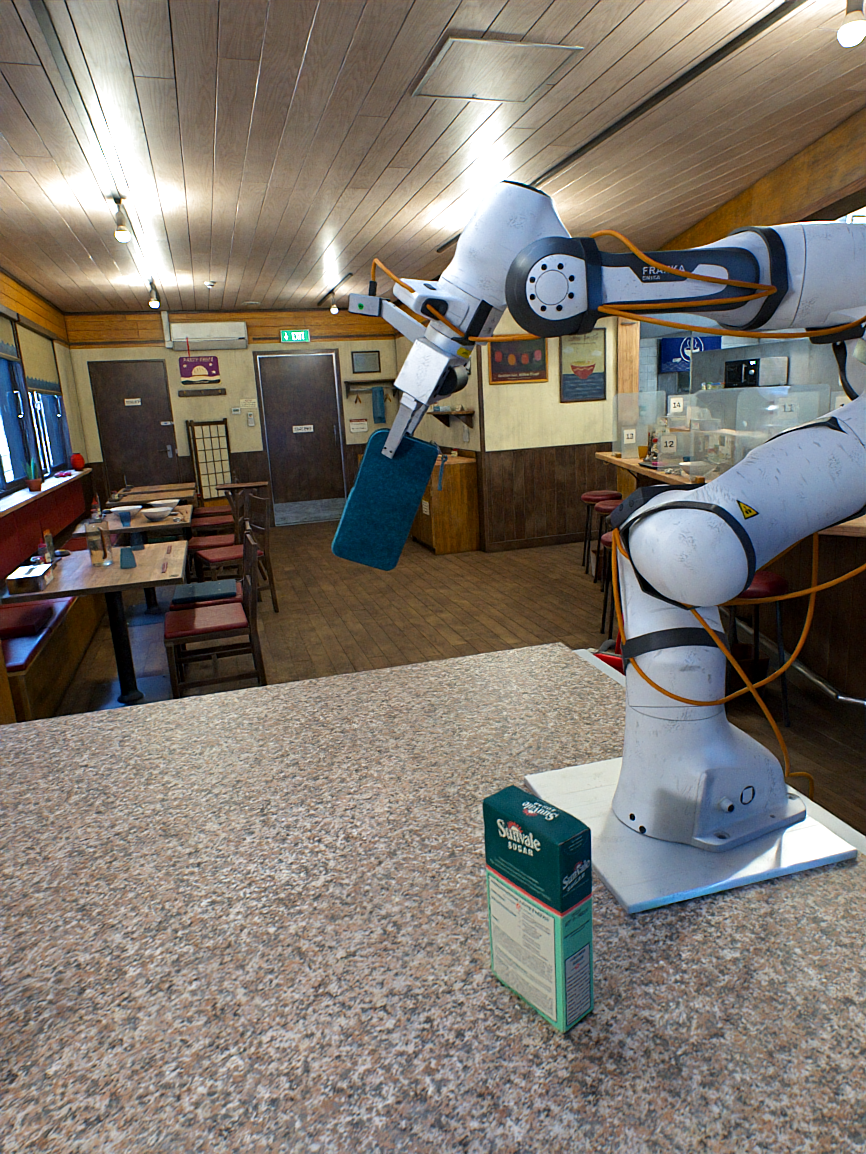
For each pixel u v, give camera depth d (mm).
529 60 2530
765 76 2792
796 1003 621
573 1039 598
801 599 3323
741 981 647
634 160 3710
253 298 7528
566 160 3606
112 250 5045
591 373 6668
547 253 757
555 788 956
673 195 4431
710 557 695
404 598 5324
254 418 8600
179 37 2256
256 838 902
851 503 760
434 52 2441
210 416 8453
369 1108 550
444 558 6594
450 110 2934
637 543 777
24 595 3005
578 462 6814
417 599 5277
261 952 713
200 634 3303
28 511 5086
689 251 755
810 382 6777
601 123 3172
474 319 866
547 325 784
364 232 4916
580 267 756
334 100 2776
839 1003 619
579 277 757
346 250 5453
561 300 764
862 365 809
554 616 4690
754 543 711
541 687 1316
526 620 4640
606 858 808
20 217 4124
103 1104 566
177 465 8493
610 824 870
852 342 824
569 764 1038
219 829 926
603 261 758
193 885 820
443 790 988
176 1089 575
